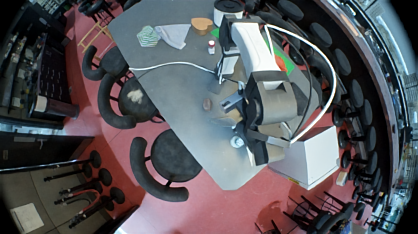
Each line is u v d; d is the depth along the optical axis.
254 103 0.200
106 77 0.749
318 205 1.520
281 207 1.551
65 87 1.618
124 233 1.477
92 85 1.783
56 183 0.933
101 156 1.646
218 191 1.601
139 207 1.560
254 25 0.230
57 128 1.528
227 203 1.579
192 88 0.702
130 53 0.734
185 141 0.671
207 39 0.740
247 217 1.544
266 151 0.217
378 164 1.032
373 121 1.079
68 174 1.144
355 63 1.048
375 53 0.970
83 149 1.605
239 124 0.374
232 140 0.651
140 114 0.922
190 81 0.706
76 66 1.850
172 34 0.739
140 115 0.923
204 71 0.713
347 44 0.999
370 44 0.994
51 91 1.180
